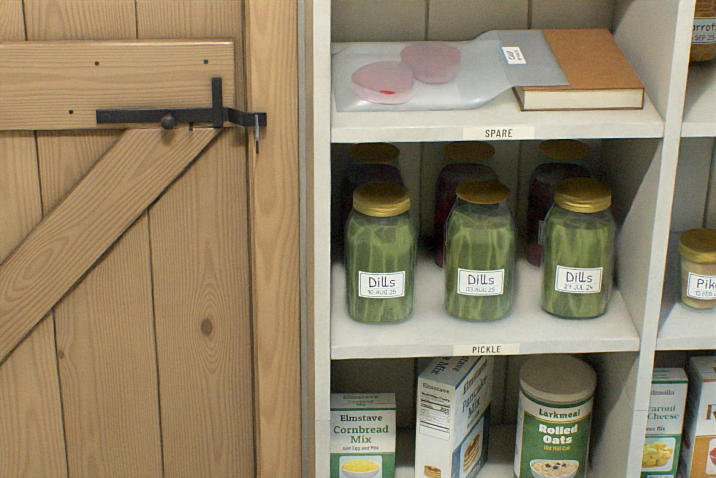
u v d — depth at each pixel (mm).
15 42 2011
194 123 2072
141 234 2165
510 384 2305
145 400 2295
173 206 2148
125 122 2055
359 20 2020
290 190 2111
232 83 2049
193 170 2125
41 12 2004
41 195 2131
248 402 2309
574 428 2103
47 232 2134
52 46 2007
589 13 2038
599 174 2143
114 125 2065
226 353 2266
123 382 2278
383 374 2281
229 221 2165
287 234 2143
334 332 1931
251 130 2082
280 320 2207
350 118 1789
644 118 1799
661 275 1882
